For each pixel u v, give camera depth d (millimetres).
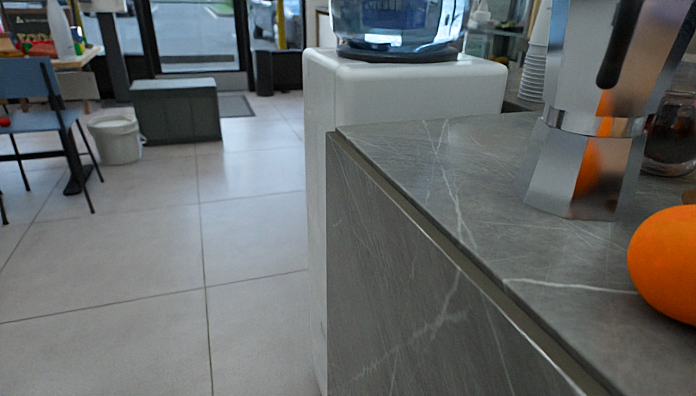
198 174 2780
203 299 1667
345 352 658
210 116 3298
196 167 2893
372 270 486
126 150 2894
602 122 332
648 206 388
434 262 341
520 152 514
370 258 487
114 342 1457
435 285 345
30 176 2700
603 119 330
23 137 3383
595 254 315
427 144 535
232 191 2557
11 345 1436
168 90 3118
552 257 310
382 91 691
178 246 2004
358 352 588
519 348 254
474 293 292
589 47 314
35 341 1455
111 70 4241
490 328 279
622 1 255
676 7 284
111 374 1337
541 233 341
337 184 574
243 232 2130
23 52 2199
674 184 435
